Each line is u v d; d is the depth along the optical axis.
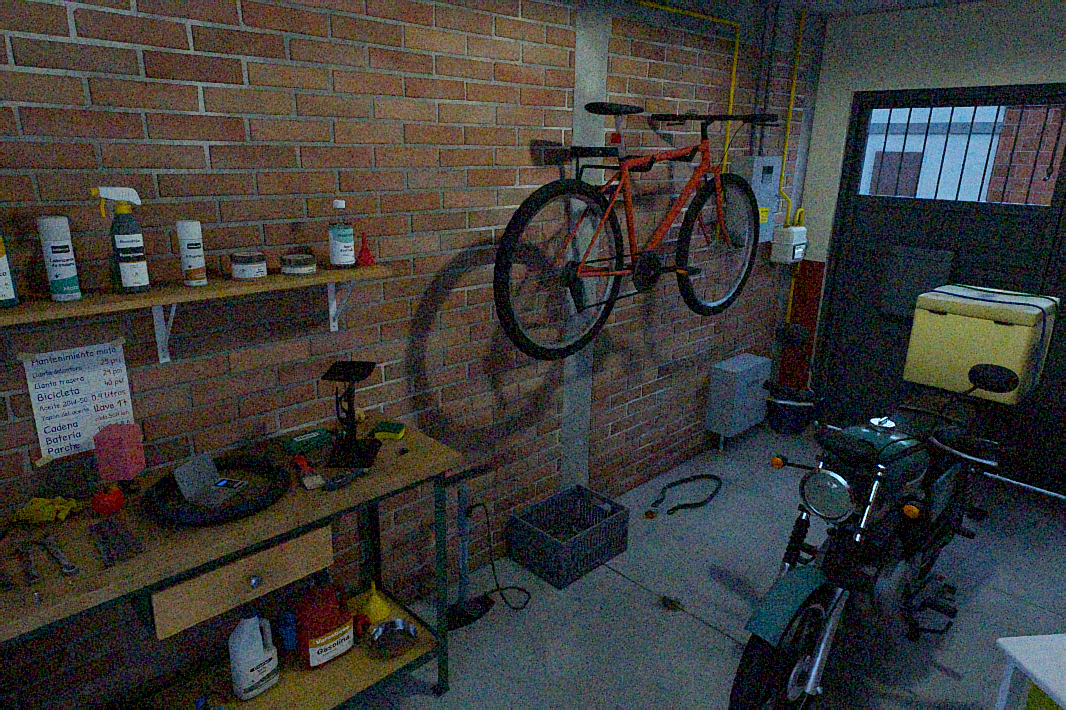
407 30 2.234
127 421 1.911
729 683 2.449
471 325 2.708
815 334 4.524
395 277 2.414
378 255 2.347
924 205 3.996
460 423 2.777
